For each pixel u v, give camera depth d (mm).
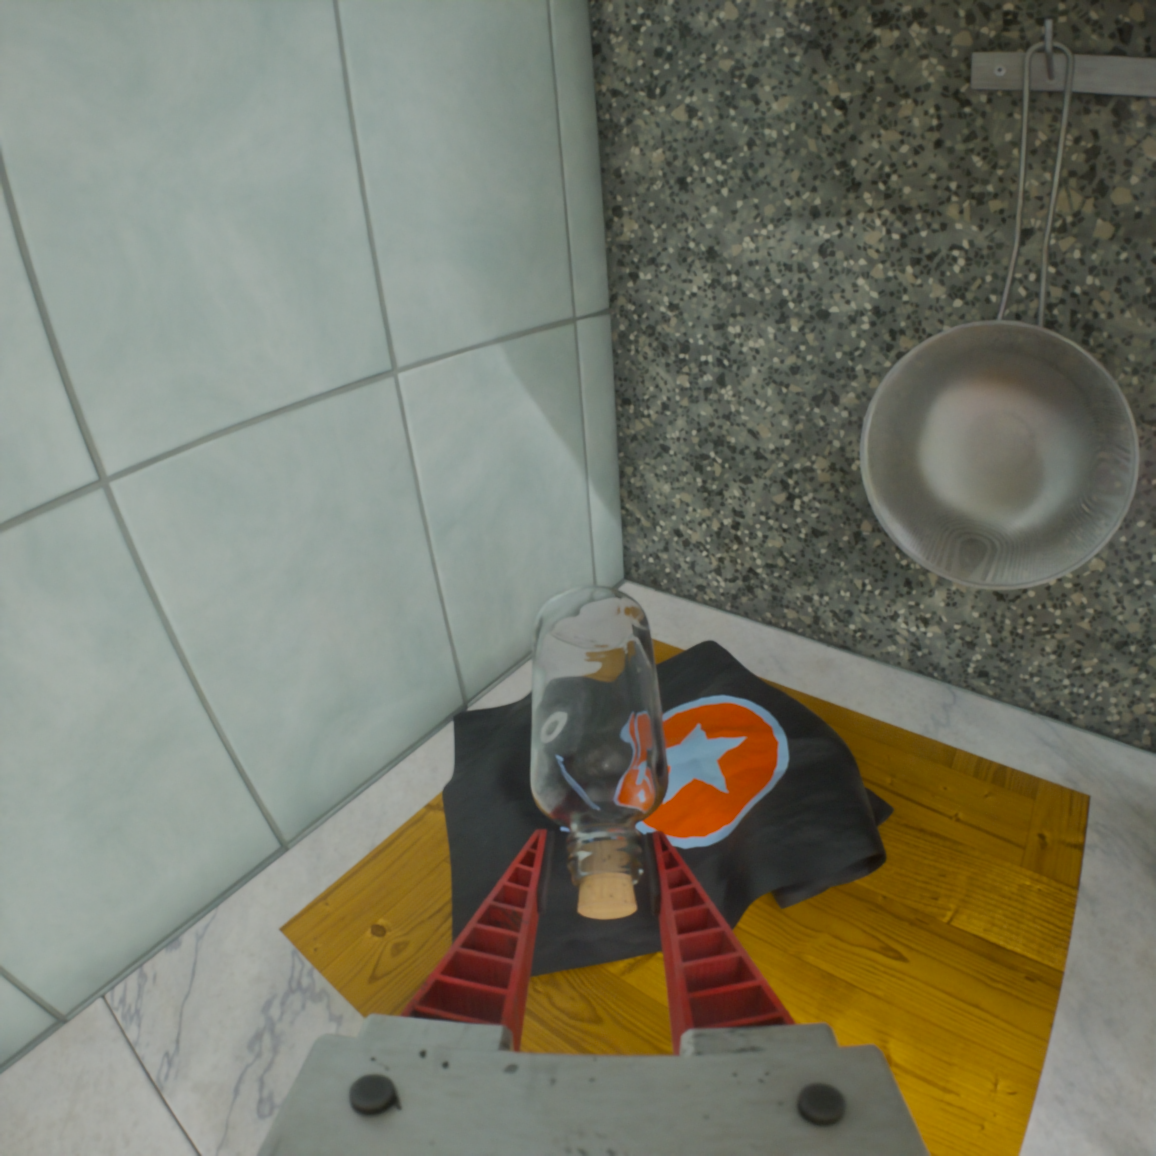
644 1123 67
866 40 337
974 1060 282
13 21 181
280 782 437
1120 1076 254
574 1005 344
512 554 572
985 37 294
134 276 270
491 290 459
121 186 249
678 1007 110
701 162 455
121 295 269
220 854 409
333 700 457
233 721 394
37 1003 314
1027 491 391
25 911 301
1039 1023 290
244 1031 333
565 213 494
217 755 390
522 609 606
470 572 536
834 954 351
